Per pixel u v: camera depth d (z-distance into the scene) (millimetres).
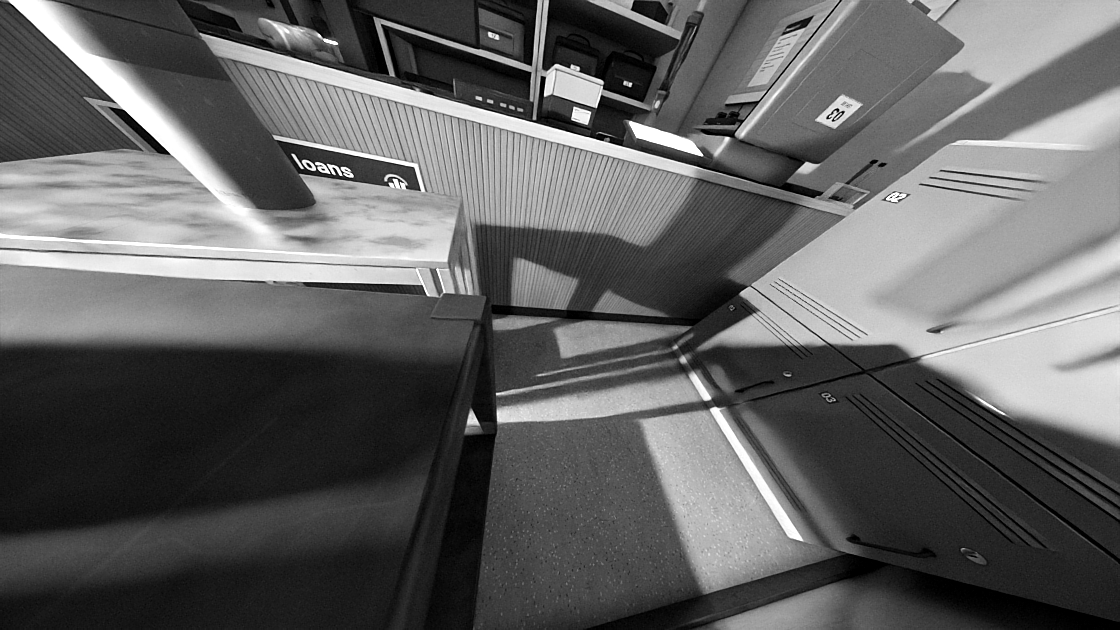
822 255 663
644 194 694
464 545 413
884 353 537
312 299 110
